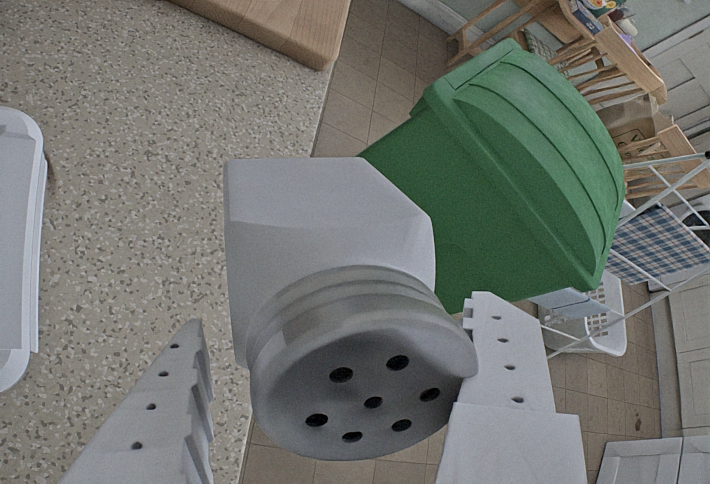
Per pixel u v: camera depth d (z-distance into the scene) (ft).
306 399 0.248
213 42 1.202
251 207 0.350
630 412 7.419
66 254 0.824
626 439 7.084
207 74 1.154
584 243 2.747
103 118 0.956
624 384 7.573
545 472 0.166
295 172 0.443
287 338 0.240
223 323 0.956
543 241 2.793
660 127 6.124
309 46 1.300
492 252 3.124
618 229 4.093
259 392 0.243
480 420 0.195
